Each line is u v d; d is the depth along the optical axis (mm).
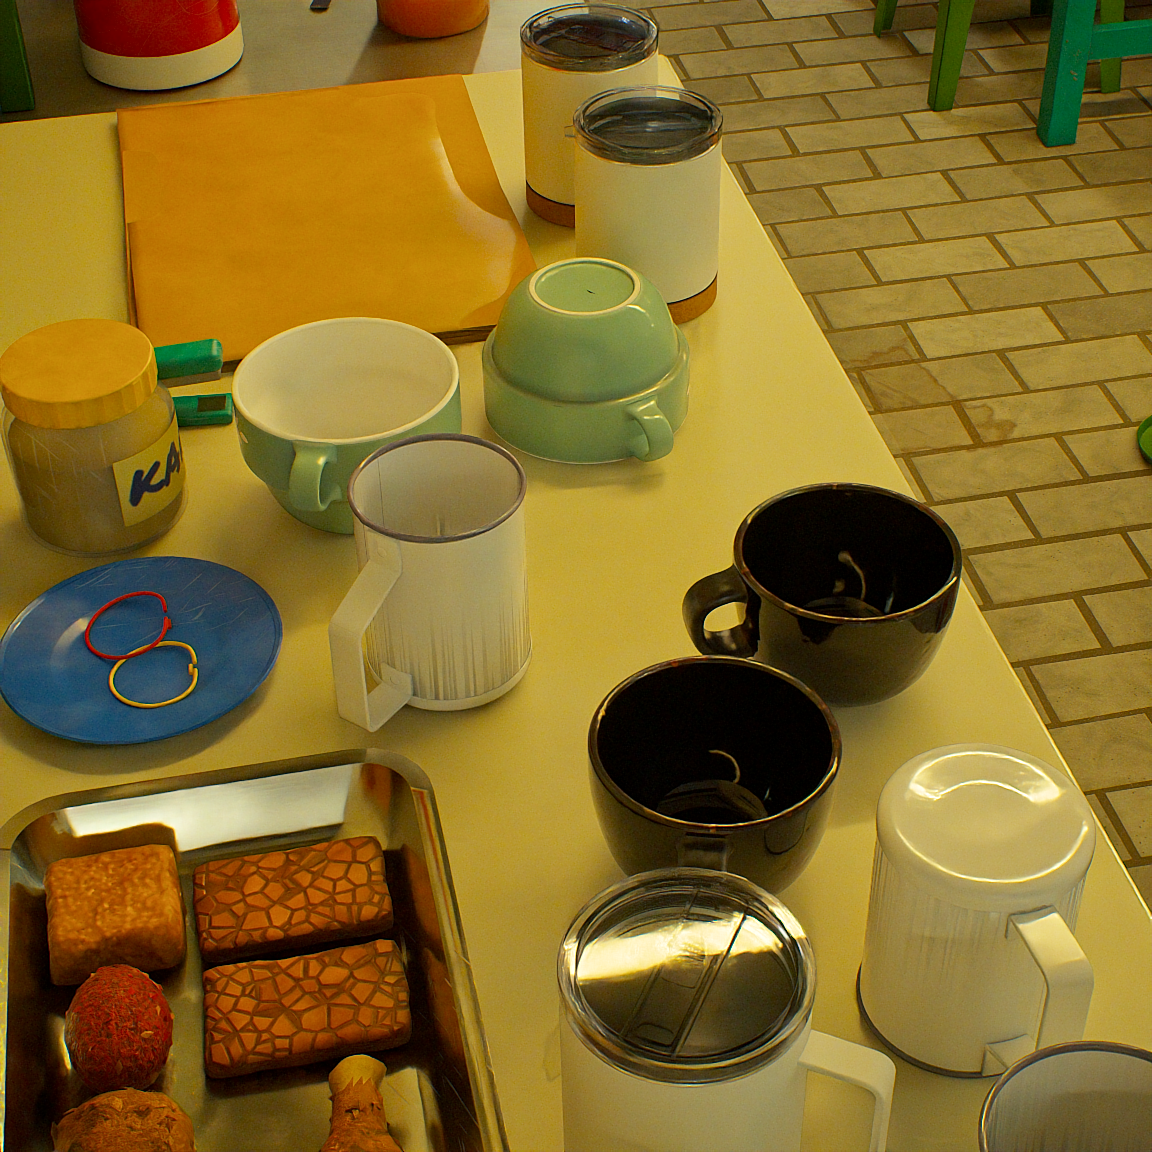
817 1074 787
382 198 1330
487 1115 733
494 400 1114
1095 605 2367
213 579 1019
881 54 3556
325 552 1051
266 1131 769
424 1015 805
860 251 3021
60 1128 733
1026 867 725
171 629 997
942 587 901
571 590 1023
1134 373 2748
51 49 1592
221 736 943
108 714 945
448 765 925
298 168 1365
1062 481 2560
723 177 1364
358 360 1094
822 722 840
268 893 847
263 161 1374
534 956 836
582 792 910
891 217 3096
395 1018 794
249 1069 784
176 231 1298
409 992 808
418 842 846
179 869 874
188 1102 780
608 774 813
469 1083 746
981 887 719
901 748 929
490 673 943
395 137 1398
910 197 3147
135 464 1020
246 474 1106
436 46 1584
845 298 2913
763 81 3477
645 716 873
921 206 3126
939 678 966
